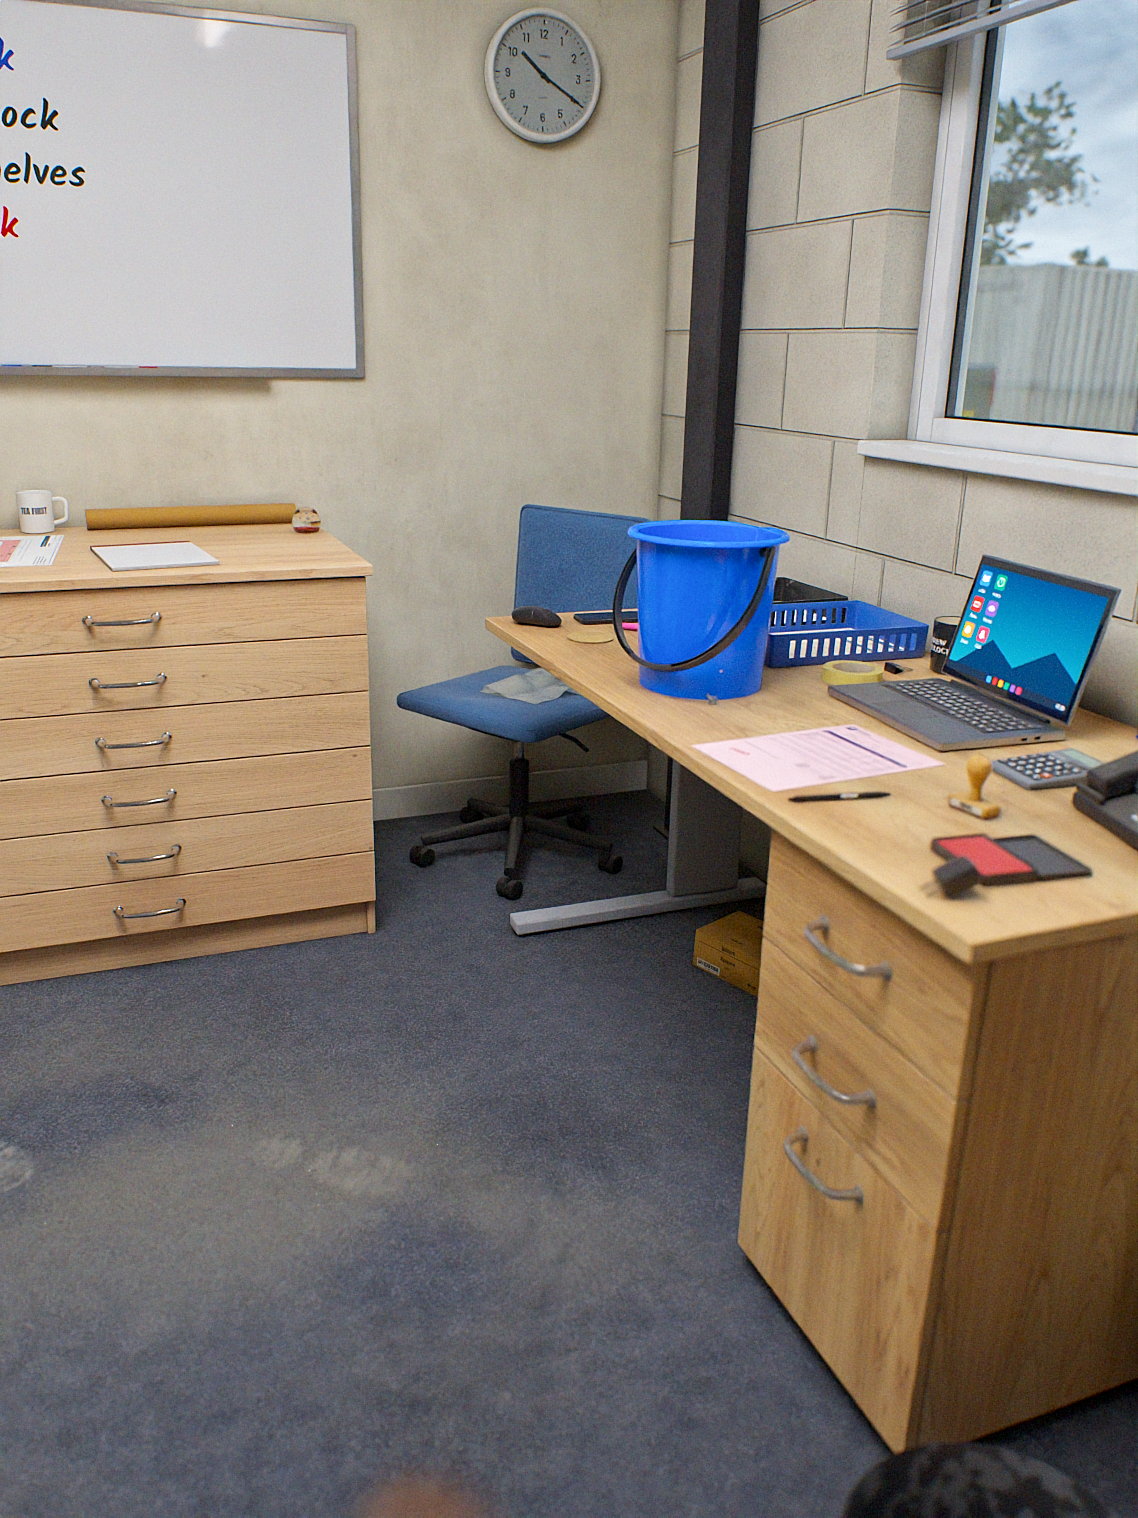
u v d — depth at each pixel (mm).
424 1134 2085
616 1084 2241
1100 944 1287
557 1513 1406
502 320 3175
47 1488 1419
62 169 2703
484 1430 1513
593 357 3295
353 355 3055
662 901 2904
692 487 3072
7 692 2331
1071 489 2020
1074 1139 1371
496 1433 1509
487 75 2948
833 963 1480
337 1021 2429
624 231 3221
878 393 2512
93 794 2450
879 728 1892
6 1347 1619
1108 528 1954
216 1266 1773
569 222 3161
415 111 2944
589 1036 2396
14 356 2782
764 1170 1699
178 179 2794
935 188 2406
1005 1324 1431
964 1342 1412
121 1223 1855
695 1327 1682
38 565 2422
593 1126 2117
